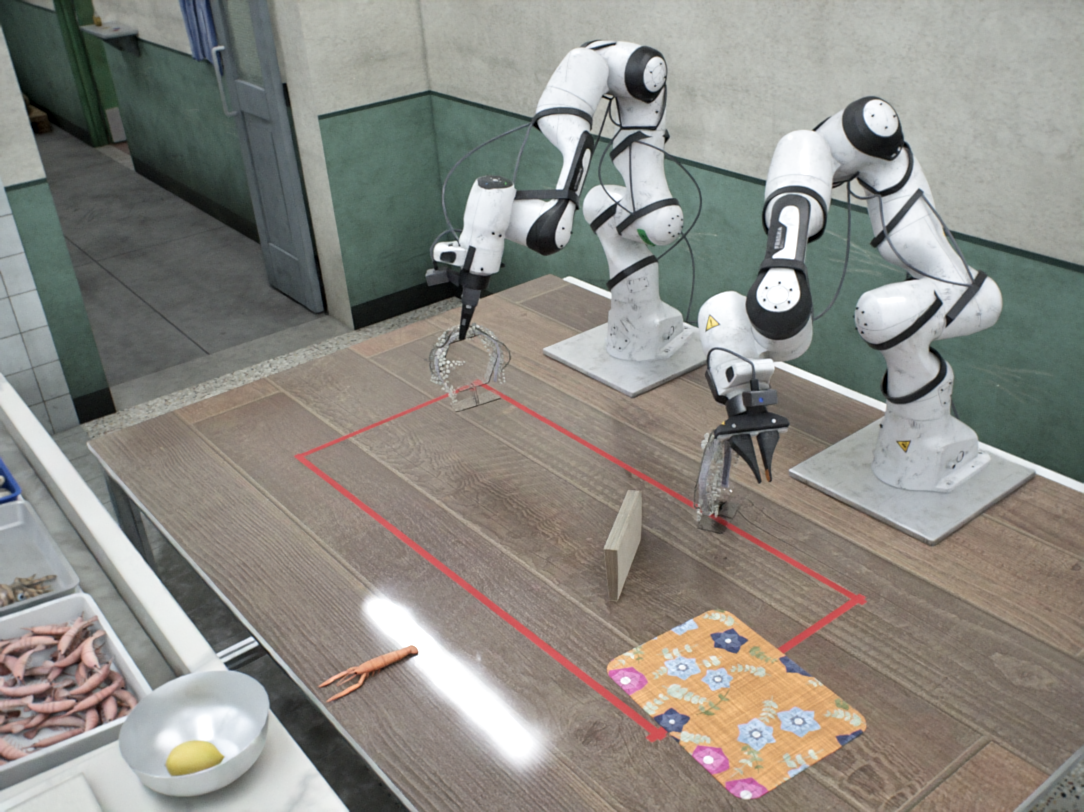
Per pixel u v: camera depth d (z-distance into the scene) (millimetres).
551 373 2550
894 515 1946
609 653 1704
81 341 4313
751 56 3302
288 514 2106
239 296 5520
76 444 4284
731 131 3476
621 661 1683
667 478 2127
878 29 2917
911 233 1881
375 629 1791
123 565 2053
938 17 2766
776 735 1531
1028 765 1458
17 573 2090
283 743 1564
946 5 2737
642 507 2046
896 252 1826
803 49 3138
